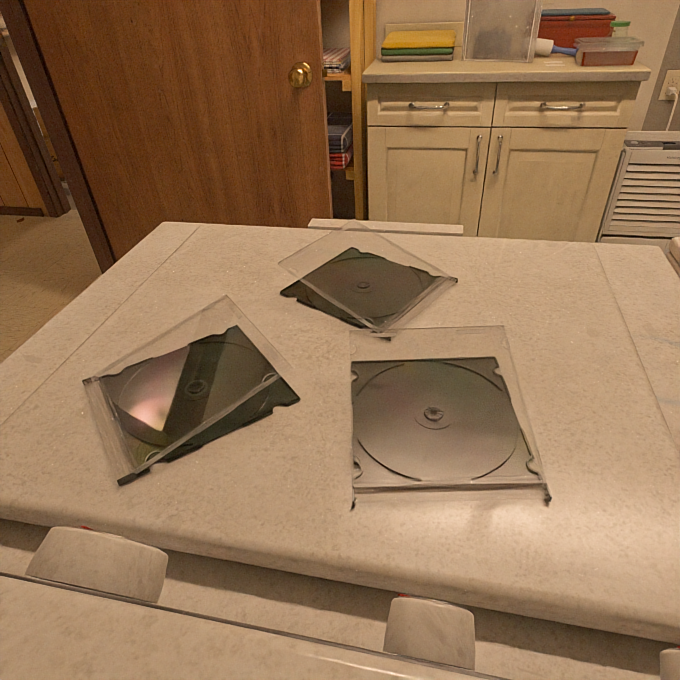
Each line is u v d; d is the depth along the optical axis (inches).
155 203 71.55
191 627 5.52
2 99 108.01
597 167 71.67
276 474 13.39
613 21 68.81
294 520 12.26
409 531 11.89
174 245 26.97
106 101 63.86
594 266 21.31
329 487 12.98
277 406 15.44
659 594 10.49
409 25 84.17
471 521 12.03
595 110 67.67
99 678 5.12
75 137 67.84
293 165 63.89
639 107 85.16
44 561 8.13
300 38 54.94
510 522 11.96
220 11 54.95
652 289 21.47
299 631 11.15
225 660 5.22
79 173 72.50
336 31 87.61
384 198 81.03
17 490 13.35
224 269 22.56
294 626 11.24
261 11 54.14
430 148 75.11
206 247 24.41
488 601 10.82
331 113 93.80
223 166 65.95
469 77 66.89
